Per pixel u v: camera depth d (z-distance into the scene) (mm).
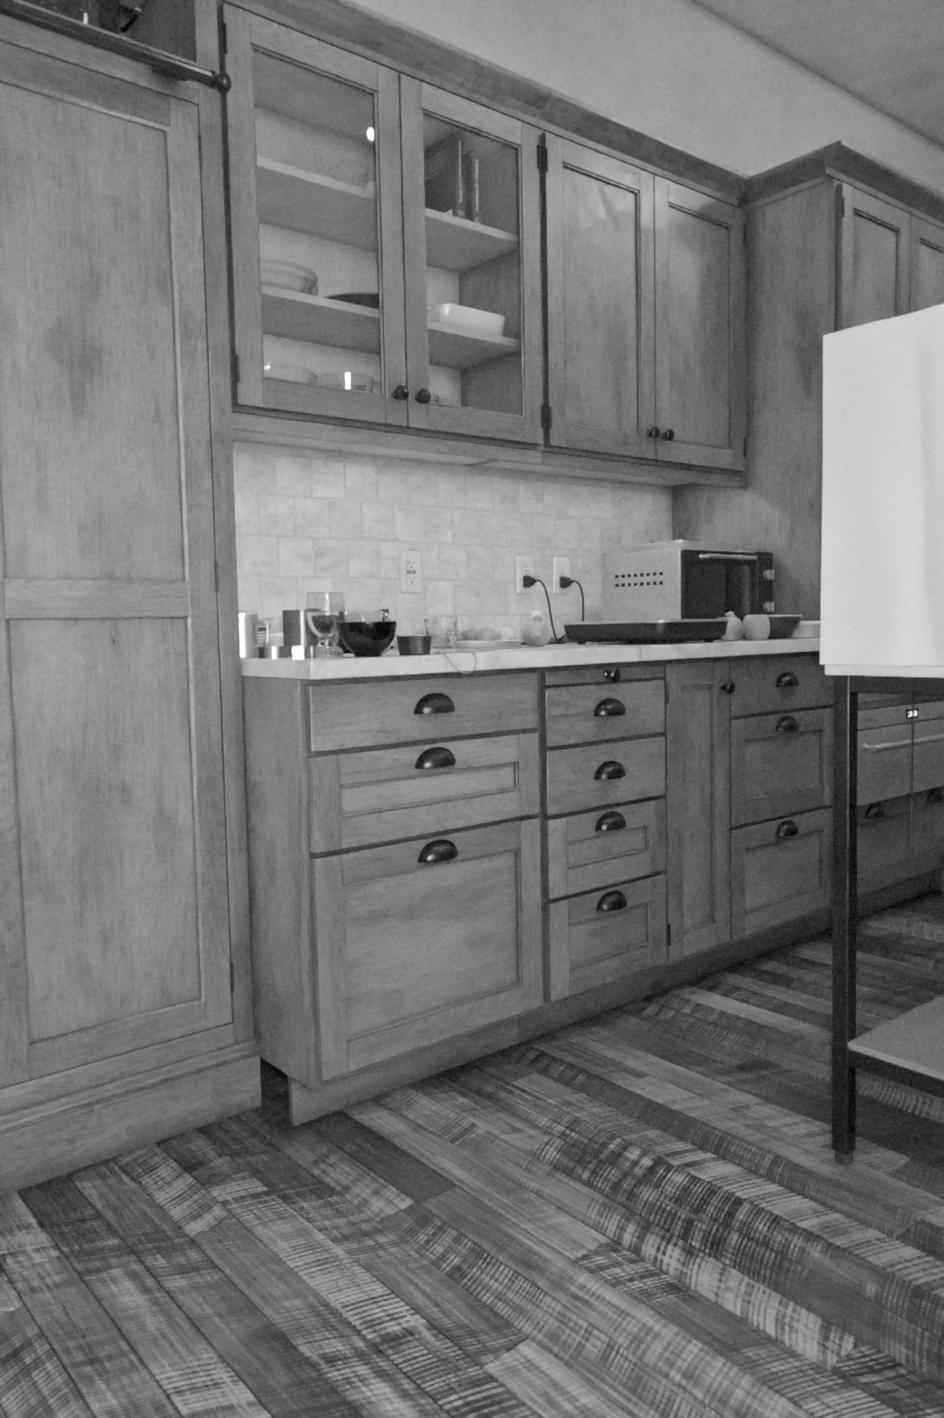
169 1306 1492
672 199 2924
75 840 1878
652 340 2894
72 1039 1882
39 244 1797
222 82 1909
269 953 2052
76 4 1862
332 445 2529
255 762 2049
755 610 3097
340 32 2221
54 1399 1316
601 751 2399
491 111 2490
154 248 1927
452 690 2108
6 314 1767
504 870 2233
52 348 1818
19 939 1815
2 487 1774
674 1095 2121
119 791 1927
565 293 2685
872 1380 1320
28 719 1817
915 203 3212
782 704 2860
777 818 2892
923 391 1625
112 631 1906
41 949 1848
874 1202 1720
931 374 1610
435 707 2050
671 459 2967
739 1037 2409
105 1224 1702
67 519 1846
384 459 2715
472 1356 1377
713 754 2676
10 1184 1803
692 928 2650
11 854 1801
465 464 2869
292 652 1986
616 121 2717
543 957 2334
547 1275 1544
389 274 2320
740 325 3147
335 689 1928
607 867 2429
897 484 1664
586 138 2713
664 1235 1639
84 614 1864
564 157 2650
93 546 1877
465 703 2131
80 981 1895
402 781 2049
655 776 2527
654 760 2522
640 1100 2102
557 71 3067
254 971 2107
